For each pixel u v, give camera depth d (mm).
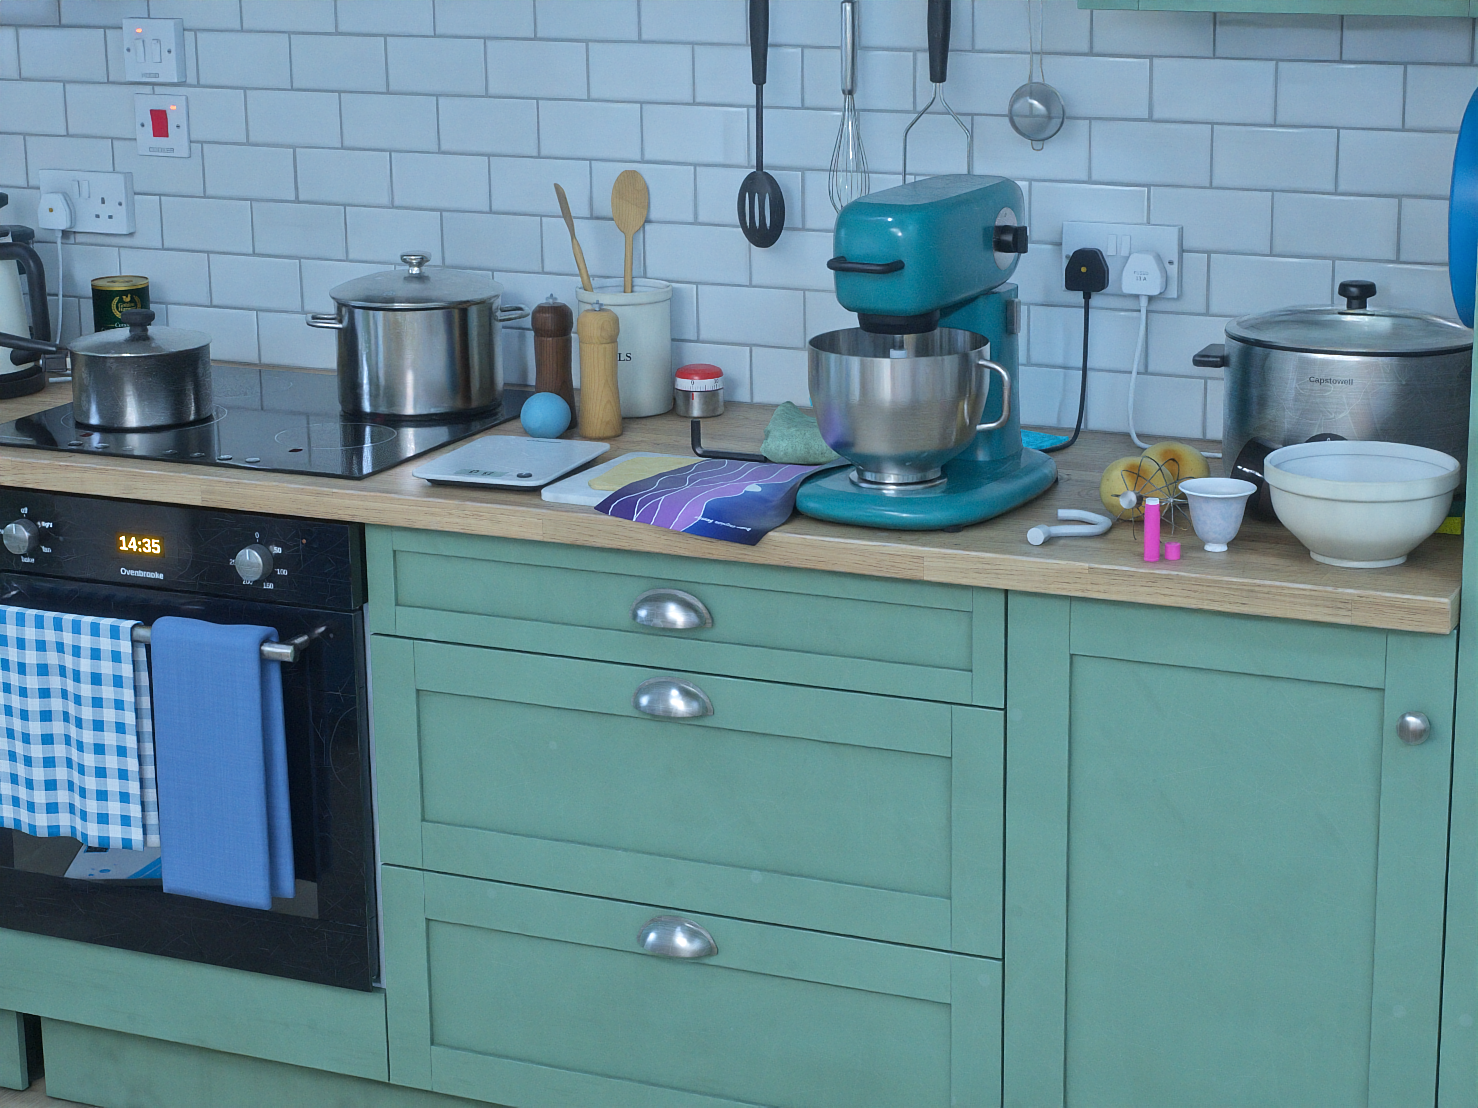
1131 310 3773
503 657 3588
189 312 4365
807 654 3417
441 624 3613
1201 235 3711
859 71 3850
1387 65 3571
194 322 4365
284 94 4214
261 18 4201
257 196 4272
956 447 3363
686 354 4045
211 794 3688
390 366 3903
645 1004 3626
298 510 3613
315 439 3820
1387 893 3193
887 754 3412
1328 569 3167
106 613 3785
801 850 3487
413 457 3727
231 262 4315
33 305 4082
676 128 3975
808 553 3342
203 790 3691
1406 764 3152
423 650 3633
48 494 3780
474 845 3667
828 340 3457
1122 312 3778
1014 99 3695
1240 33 3634
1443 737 3128
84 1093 4107
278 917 3781
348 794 3693
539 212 4089
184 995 3910
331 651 3655
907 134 3771
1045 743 3318
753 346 4003
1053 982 3382
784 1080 3569
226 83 4249
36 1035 4345
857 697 3403
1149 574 3180
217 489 3655
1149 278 3700
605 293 3904
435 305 3881
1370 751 3173
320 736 3690
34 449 3815
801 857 3490
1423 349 3352
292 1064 3946
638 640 3505
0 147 4438
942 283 3335
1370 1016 3241
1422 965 3195
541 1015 3693
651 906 3583
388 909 3742
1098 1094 3399
